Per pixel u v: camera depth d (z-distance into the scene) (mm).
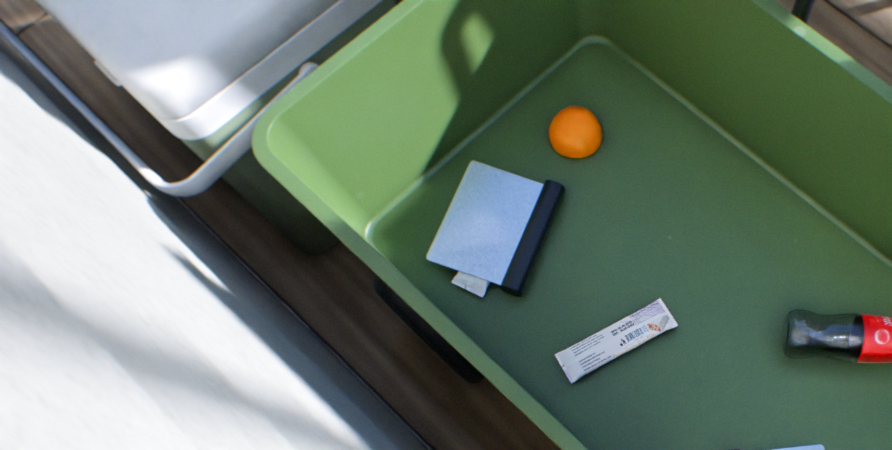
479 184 888
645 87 949
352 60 717
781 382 839
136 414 236
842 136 783
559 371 842
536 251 864
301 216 1015
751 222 896
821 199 890
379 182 860
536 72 944
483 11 803
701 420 827
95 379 234
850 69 711
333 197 812
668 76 932
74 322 259
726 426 825
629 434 822
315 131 740
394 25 726
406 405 1050
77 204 470
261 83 815
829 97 755
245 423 341
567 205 902
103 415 219
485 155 921
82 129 886
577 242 888
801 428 824
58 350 231
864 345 797
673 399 833
